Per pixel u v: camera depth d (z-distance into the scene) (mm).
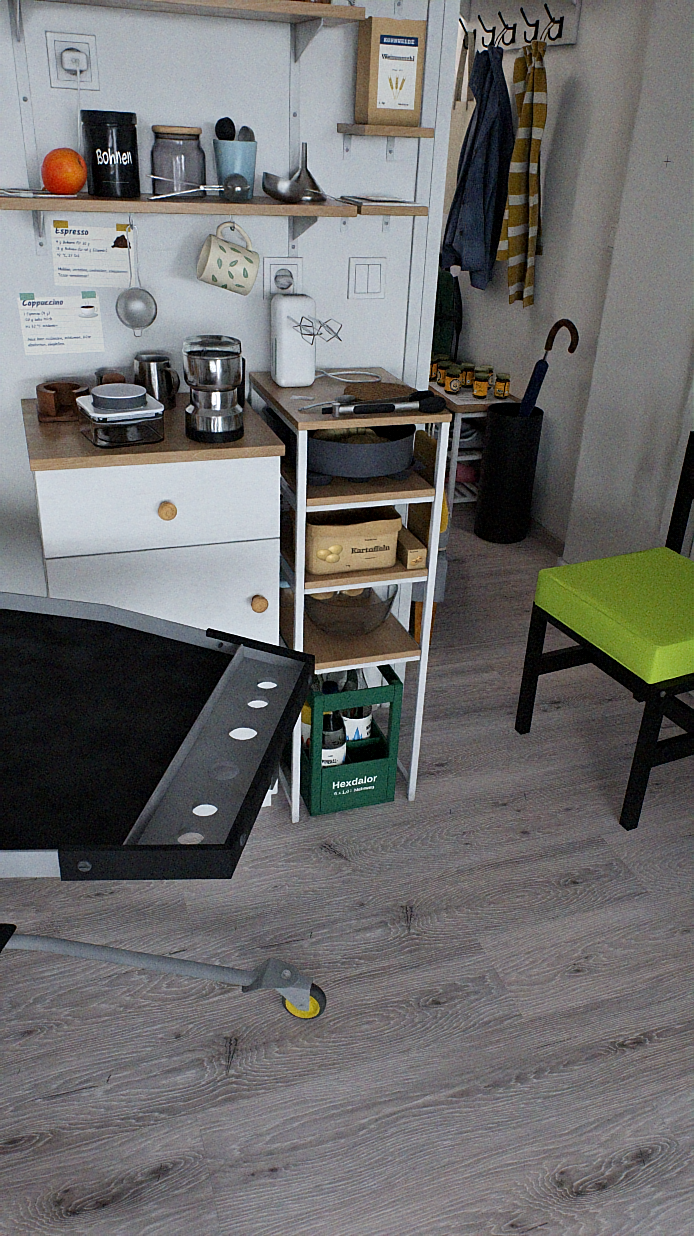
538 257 3366
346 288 1972
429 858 1996
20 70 1620
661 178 2589
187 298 1877
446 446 1774
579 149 3065
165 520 1639
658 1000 1699
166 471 1629
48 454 1564
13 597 1356
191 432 1660
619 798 2206
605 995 1703
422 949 1777
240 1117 1467
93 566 1664
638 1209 1373
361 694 1988
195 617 1776
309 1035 1601
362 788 2109
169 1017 1621
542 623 2275
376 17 1647
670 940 1826
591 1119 1491
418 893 1905
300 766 2134
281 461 1913
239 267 1720
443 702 2538
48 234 1747
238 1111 1476
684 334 2569
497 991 1699
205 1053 1563
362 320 2014
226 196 1675
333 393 1839
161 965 1630
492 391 3669
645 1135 1473
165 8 1584
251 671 1238
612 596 2098
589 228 3060
